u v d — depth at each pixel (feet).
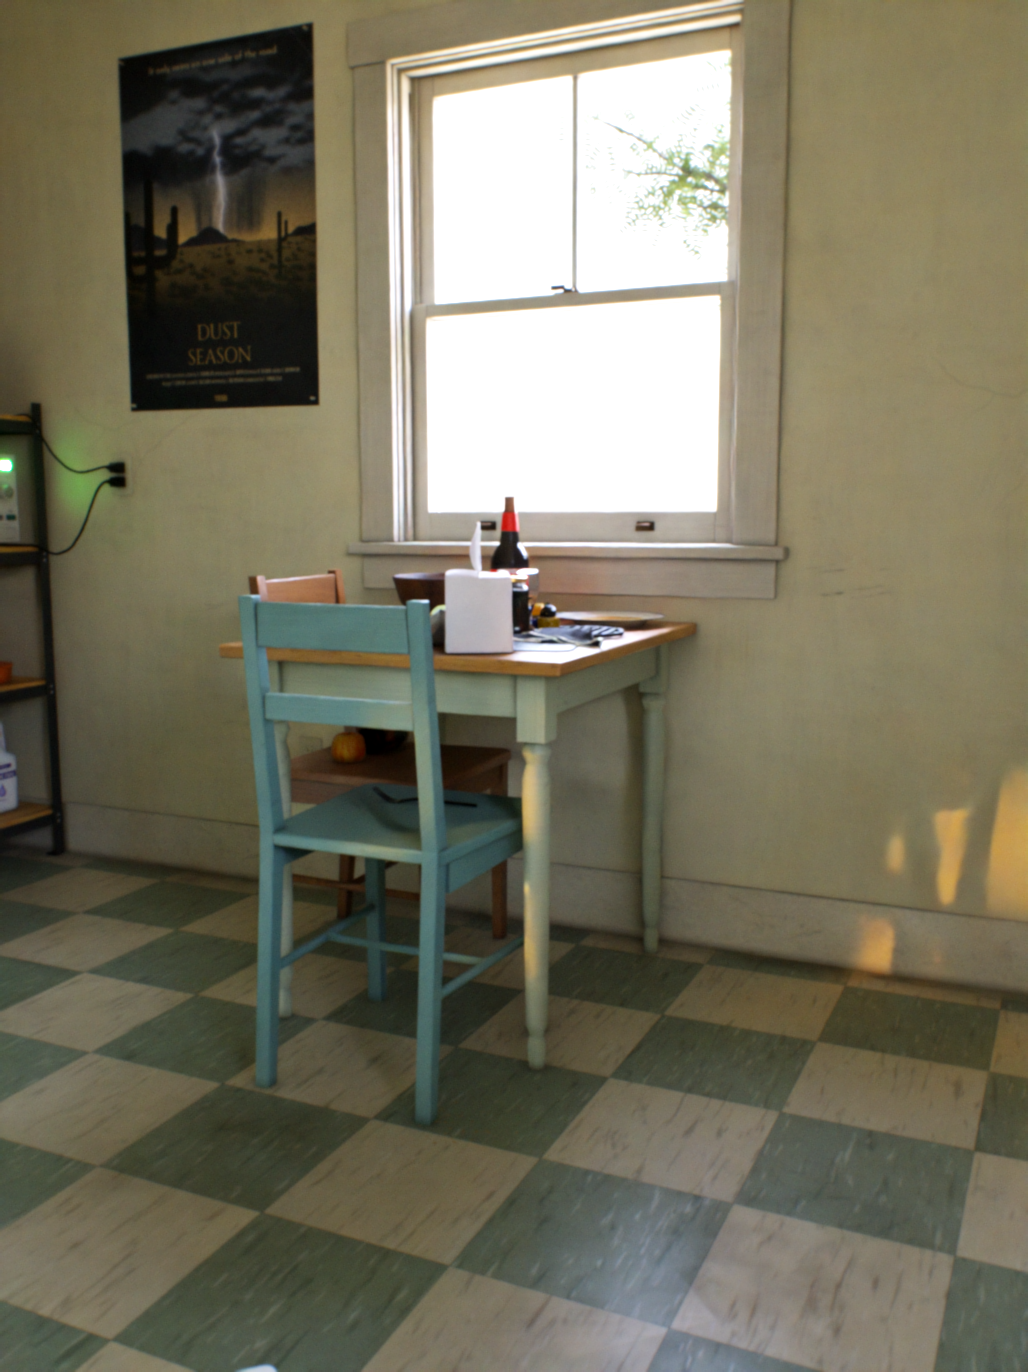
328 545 10.416
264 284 10.349
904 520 8.449
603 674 7.916
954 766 8.509
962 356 8.168
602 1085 7.134
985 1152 6.379
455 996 8.445
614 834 9.641
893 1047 7.625
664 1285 5.293
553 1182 6.105
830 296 8.472
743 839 9.207
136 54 10.621
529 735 7.036
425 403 10.053
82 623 11.669
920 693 8.545
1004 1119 6.723
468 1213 5.839
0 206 11.464
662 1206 5.892
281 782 7.853
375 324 9.898
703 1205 5.900
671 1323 5.046
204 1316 5.099
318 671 7.634
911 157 8.150
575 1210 5.861
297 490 10.479
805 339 8.577
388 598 10.235
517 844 7.480
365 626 6.469
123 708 11.585
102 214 10.983
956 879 8.596
